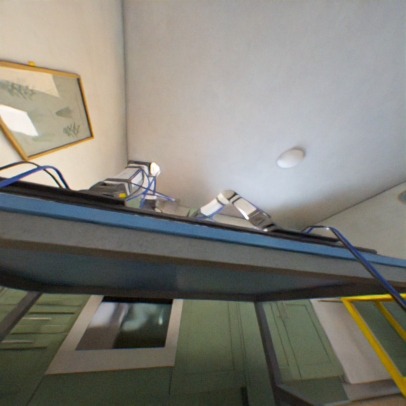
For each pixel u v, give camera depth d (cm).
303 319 124.8
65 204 20.6
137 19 98.3
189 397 77.3
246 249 25.2
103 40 89.3
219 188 231.3
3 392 60.3
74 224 19.6
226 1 91.9
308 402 57.7
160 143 171.0
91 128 103.7
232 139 165.2
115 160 159.1
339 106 136.9
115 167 165.1
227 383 81.7
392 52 108.2
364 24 98.0
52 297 86.7
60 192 22.7
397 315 162.5
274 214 289.0
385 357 106.7
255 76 120.8
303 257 28.0
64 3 63.3
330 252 30.4
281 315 117.0
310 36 102.8
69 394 64.2
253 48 108.0
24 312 67.0
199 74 120.5
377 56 110.0
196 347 89.7
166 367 79.1
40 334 74.4
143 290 85.8
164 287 76.7
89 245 18.0
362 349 118.9
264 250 26.3
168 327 89.5
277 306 122.2
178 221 25.9
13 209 18.1
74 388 65.7
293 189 229.7
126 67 117.9
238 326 104.9
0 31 48.8
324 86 125.1
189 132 159.8
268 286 66.2
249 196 245.7
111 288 82.0
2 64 50.7
